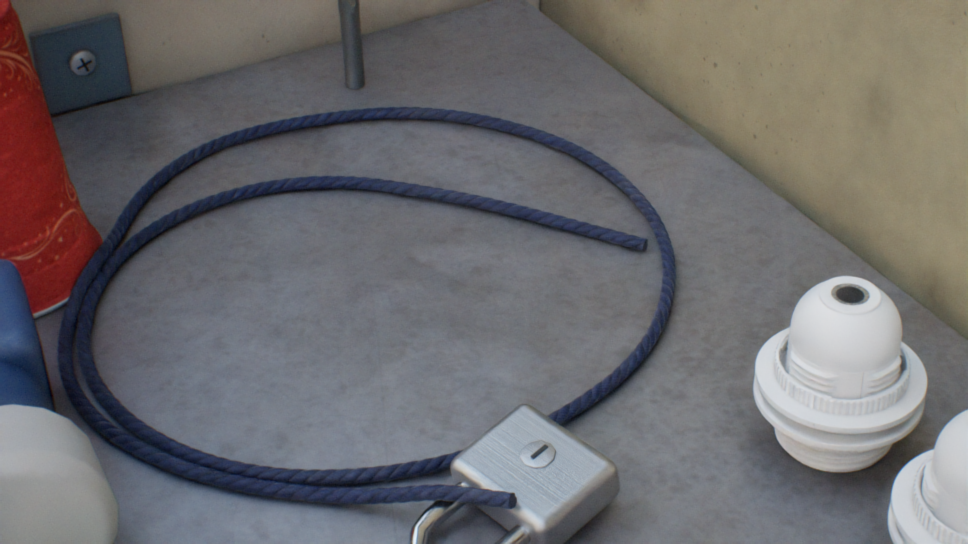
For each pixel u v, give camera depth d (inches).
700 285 25.04
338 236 26.09
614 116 29.16
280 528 20.79
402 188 26.92
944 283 25.27
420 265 25.45
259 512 21.02
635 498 21.25
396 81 30.17
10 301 21.10
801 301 21.17
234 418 22.51
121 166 27.76
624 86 30.04
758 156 28.68
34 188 23.76
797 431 21.11
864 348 20.58
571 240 26.01
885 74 25.00
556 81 30.18
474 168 27.74
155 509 21.06
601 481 20.43
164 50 29.87
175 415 22.56
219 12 30.08
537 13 32.40
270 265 25.44
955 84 23.69
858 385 20.85
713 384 23.13
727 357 23.62
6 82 22.92
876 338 20.61
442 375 23.27
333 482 21.32
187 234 26.12
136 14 29.24
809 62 26.58
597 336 24.01
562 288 24.97
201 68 30.45
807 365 20.96
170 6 29.51
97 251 25.10
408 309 24.53
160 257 25.60
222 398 22.85
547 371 23.35
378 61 30.78
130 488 21.38
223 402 22.78
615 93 29.83
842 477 21.58
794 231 26.24
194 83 30.08
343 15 29.07
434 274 25.26
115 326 24.17
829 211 27.33
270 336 23.99
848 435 21.14
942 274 25.25
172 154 28.08
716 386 23.09
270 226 26.31
